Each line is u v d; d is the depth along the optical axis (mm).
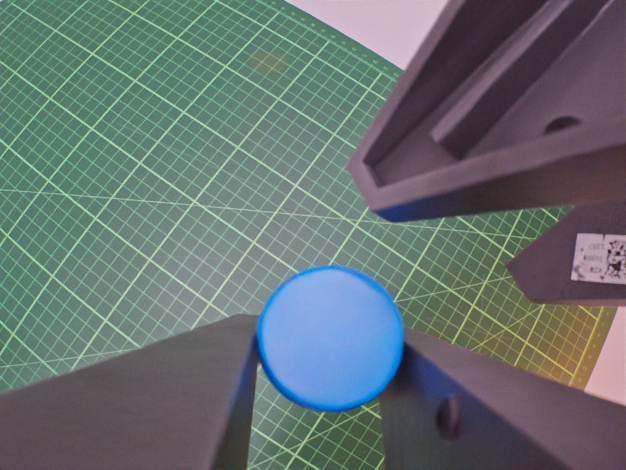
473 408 53
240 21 372
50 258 305
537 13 60
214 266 319
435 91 67
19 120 327
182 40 361
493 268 344
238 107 351
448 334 327
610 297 93
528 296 108
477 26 60
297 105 358
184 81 352
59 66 343
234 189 334
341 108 361
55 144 326
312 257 329
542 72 57
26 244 305
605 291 95
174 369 53
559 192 51
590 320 343
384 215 70
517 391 55
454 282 337
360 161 73
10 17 350
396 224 343
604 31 52
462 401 57
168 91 348
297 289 84
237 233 327
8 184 314
